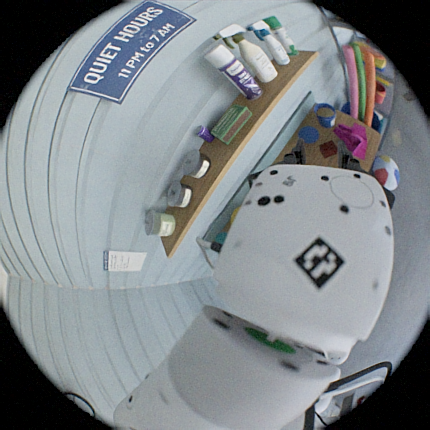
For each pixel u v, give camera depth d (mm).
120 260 567
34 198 143
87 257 432
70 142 175
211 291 1243
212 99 327
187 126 364
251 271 50
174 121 328
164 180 451
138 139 310
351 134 331
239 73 211
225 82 294
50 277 297
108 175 319
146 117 281
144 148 337
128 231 498
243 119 298
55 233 274
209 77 264
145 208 488
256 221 67
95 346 292
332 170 65
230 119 301
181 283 1123
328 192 54
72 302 379
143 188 423
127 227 484
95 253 451
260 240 58
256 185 90
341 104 583
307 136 514
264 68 214
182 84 252
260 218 66
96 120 201
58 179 200
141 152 340
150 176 426
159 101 263
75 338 227
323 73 319
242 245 62
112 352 338
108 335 412
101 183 318
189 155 375
